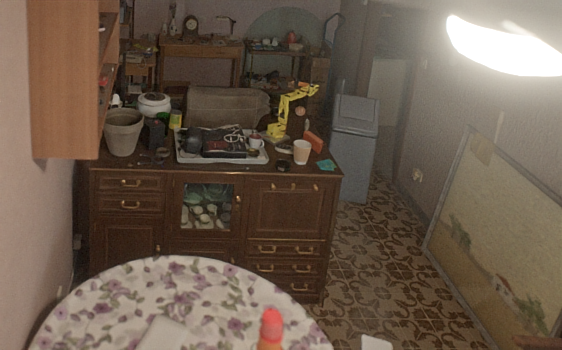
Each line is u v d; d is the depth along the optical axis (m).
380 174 4.644
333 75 6.145
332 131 4.091
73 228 3.185
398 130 5.513
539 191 2.790
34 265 2.123
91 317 2.068
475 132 3.332
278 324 1.663
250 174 2.843
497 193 3.090
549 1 0.955
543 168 2.802
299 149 2.916
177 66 6.161
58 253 2.684
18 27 1.736
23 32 1.804
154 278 2.286
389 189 4.419
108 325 2.035
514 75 3.055
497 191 3.093
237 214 2.935
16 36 1.716
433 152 3.901
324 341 2.000
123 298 2.169
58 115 1.945
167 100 3.240
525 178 2.899
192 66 6.167
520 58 0.979
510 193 2.990
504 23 1.007
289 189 2.898
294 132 3.328
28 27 1.843
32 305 2.115
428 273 3.471
